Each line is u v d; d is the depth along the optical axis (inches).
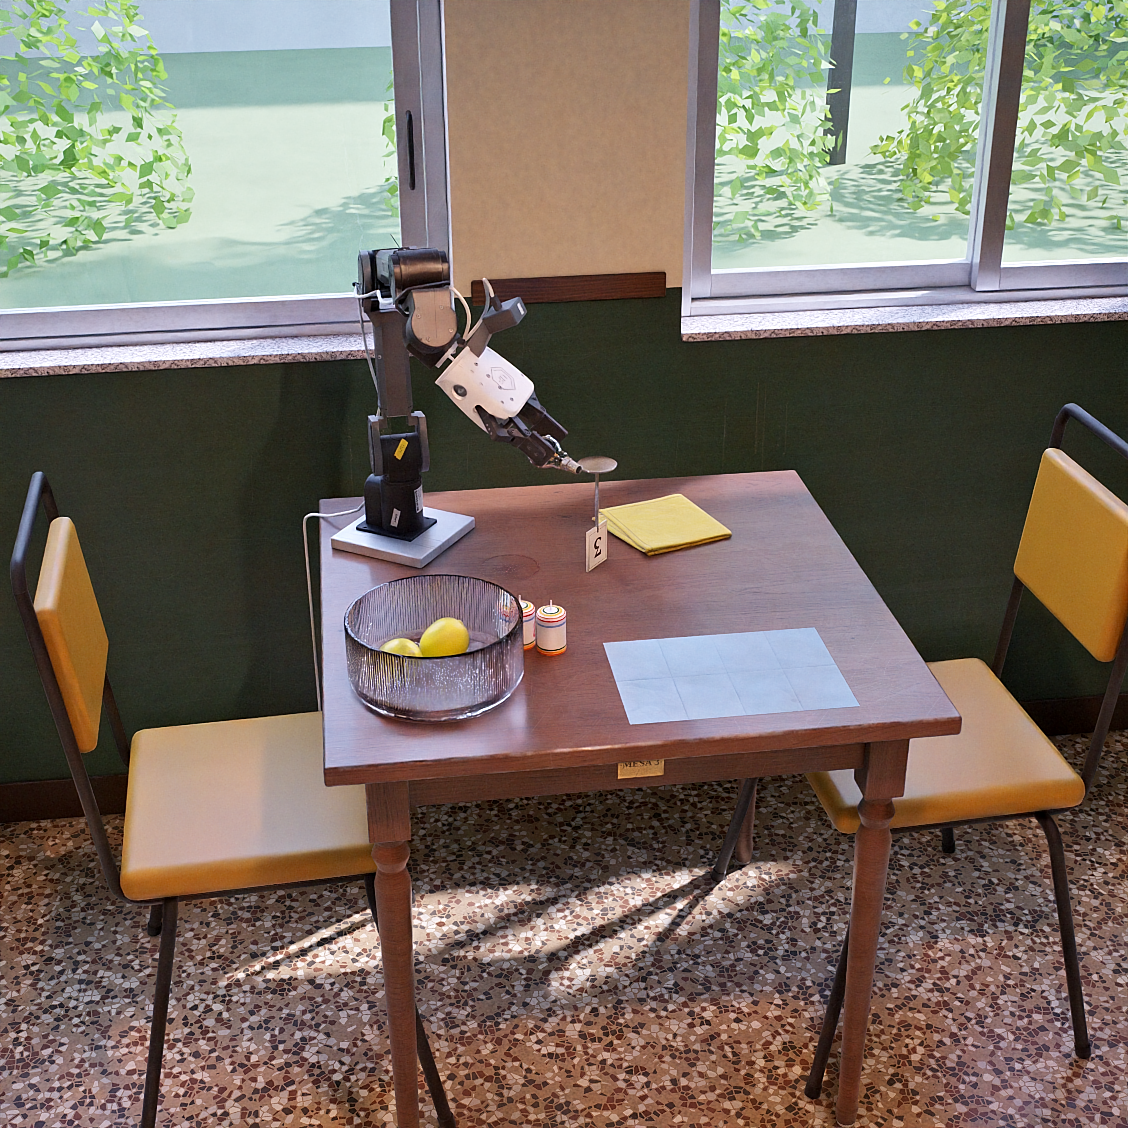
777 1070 99.94
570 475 117.56
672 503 103.16
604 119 106.67
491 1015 104.49
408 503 97.40
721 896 115.21
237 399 111.61
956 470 121.73
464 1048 101.83
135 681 120.03
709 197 115.21
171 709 121.47
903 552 124.21
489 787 81.85
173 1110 97.25
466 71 104.11
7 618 116.41
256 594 118.28
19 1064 100.71
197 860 89.08
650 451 117.60
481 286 110.16
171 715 121.69
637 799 125.94
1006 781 95.39
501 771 78.48
